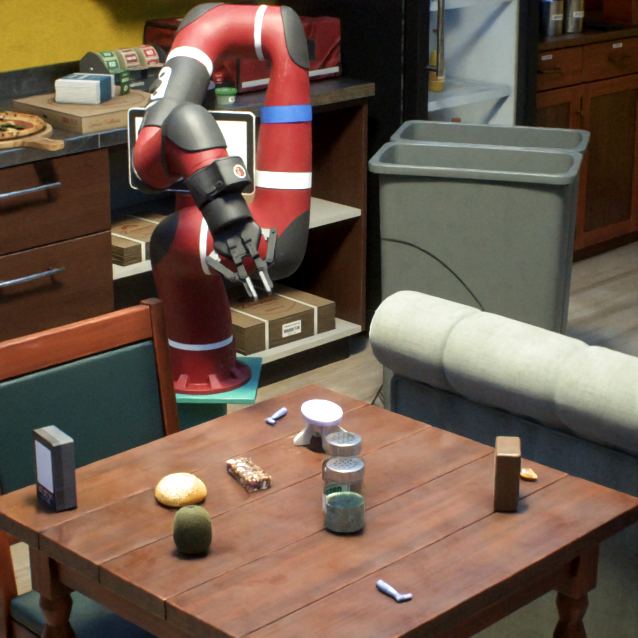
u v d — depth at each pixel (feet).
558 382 8.305
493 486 7.709
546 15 18.673
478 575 6.972
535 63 17.200
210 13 9.721
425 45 15.865
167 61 9.513
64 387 8.857
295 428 8.572
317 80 15.791
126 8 15.773
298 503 7.679
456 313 8.895
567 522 7.472
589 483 7.891
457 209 12.649
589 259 20.229
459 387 8.824
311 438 8.442
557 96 18.745
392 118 16.272
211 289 10.317
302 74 9.705
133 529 7.397
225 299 10.440
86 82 13.738
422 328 8.935
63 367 8.848
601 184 19.852
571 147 13.995
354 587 6.870
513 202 12.530
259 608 6.689
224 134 10.016
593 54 19.074
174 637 7.096
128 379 9.161
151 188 8.913
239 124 9.974
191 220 9.900
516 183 12.475
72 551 7.185
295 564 7.074
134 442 9.239
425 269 12.908
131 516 7.529
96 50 15.634
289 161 9.727
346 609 6.684
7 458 8.642
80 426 8.961
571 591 7.750
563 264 12.853
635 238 20.996
